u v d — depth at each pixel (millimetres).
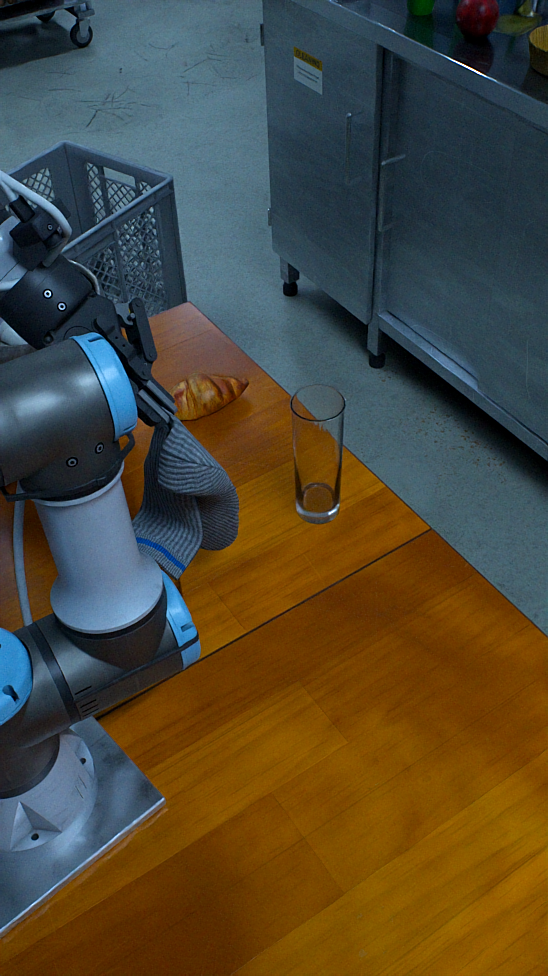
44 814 808
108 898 819
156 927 801
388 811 865
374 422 2357
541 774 884
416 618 1011
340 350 2557
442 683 955
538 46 1717
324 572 1058
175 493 910
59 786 813
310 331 2619
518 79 1659
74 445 628
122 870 835
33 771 779
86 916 809
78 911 812
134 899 818
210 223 3023
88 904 816
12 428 601
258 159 3303
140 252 2676
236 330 2633
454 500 2169
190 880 827
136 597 737
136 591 737
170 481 856
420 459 2263
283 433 1215
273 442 1204
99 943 793
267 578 1055
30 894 810
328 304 2702
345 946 785
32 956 787
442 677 960
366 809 867
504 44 1765
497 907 802
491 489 2188
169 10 4303
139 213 2367
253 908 809
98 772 887
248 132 3445
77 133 3488
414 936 789
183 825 862
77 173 2627
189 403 1221
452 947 782
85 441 631
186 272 2837
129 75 3826
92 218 2711
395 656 979
